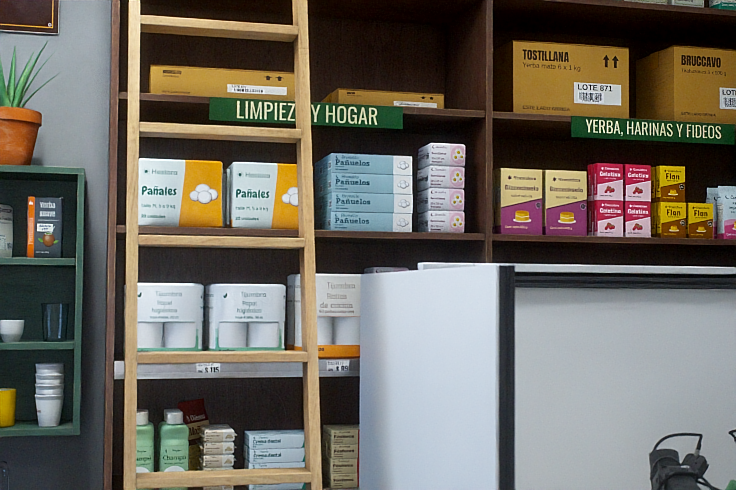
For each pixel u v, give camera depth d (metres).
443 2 3.033
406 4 3.056
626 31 3.350
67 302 2.985
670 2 3.136
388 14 3.166
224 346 2.764
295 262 3.151
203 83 2.791
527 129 3.156
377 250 3.215
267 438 2.776
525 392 2.853
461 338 1.970
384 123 2.869
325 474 2.887
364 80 3.227
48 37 3.016
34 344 2.768
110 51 2.981
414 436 2.255
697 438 2.969
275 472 2.335
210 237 2.405
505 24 3.274
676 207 3.099
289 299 2.957
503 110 3.127
